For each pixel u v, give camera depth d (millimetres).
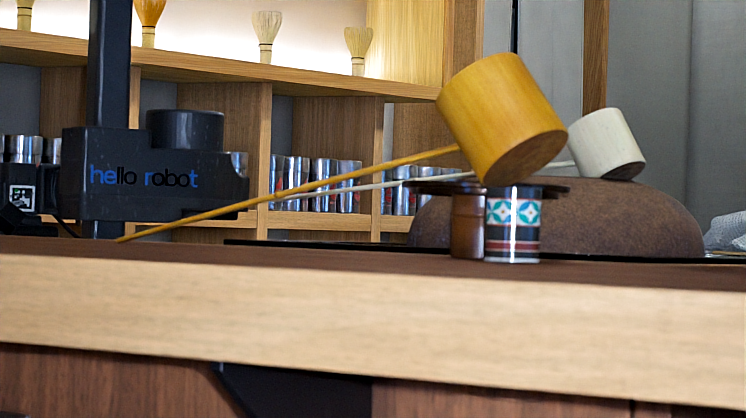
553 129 1349
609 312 840
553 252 1552
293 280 943
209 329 974
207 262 1057
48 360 1274
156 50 3226
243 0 3717
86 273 1026
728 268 1435
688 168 5131
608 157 1717
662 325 825
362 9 4028
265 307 953
